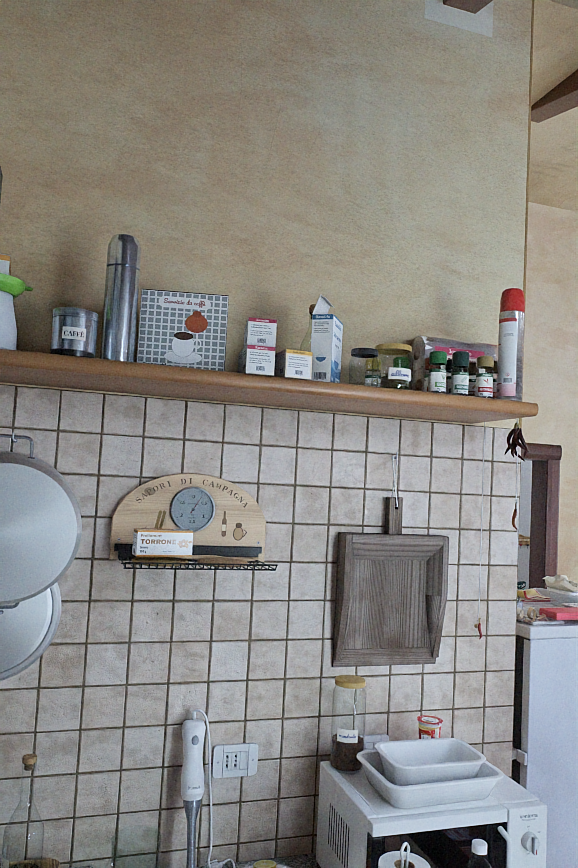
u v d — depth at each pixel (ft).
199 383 4.904
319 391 5.159
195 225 5.959
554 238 12.618
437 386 5.548
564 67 8.516
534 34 7.935
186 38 6.017
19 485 4.720
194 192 5.970
